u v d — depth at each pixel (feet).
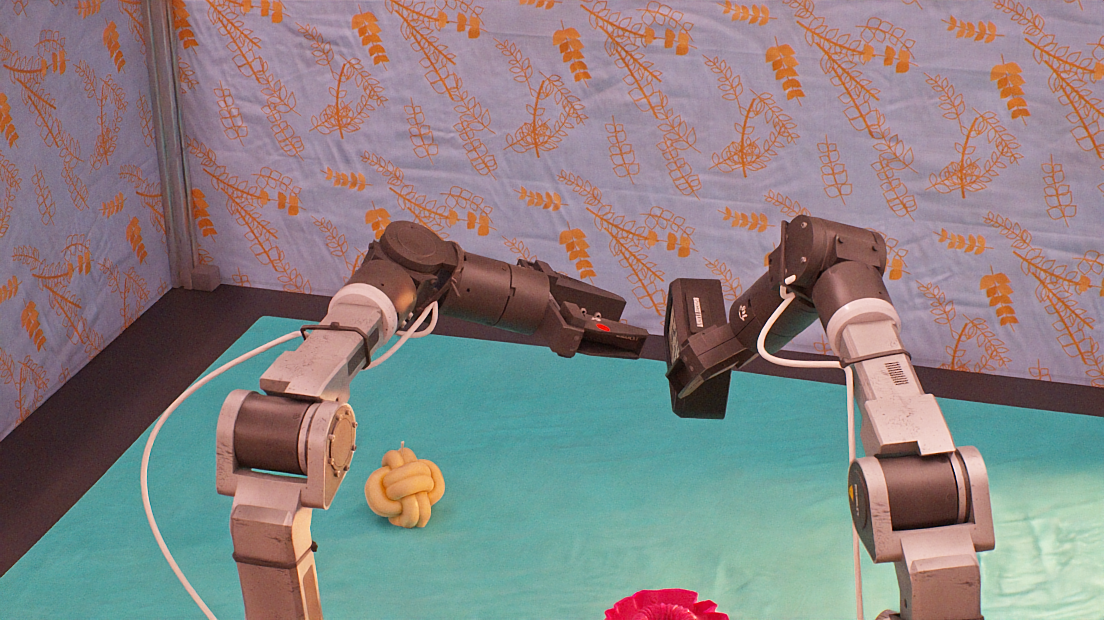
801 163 9.256
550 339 6.668
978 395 9.211
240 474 5.976
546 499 8.587
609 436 9.004
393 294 6.421
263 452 5.949
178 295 10.302
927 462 5.711
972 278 9.224
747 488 8.610
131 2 9.746
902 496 5.662
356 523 8.476
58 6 9.194
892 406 5.814
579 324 6.659
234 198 10.190
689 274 9.623
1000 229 9.100
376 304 6.368
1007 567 8.061
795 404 9.189
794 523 8.374
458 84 9.604
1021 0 8.695
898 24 8.889
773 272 6.375
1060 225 9.013
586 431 9.046
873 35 8.939
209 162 10.155
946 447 5.714
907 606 5.639
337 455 5.957
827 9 8.956
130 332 9.980
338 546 8.336
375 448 8.979
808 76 9.095
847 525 8.349
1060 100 8.806
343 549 8.316
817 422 9.049
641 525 8.398
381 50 9.654
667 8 9.167
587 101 9.447
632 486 8.652
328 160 9.956
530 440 8.996
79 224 9.541
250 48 9.851
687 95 9.294
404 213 9.943
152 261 10.178
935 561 5.601
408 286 6.497
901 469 5.692
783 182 9.316
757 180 9.349
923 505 5.670
